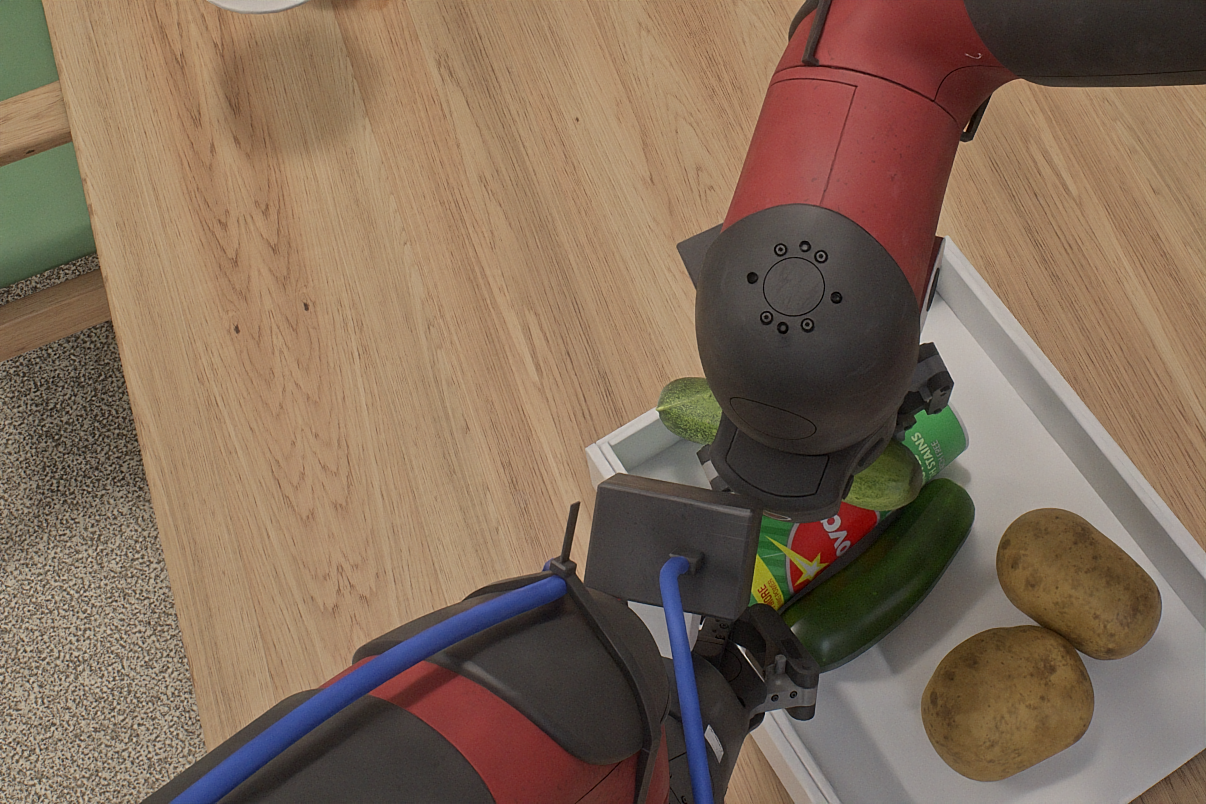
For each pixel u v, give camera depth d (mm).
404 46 1318
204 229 1243
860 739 1041
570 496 1135
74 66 1316
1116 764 1030
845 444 776
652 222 1236
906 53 742
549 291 1211
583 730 524
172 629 1876
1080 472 1121
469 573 1111
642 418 1097
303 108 1292
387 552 1119
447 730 493
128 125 1289
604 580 752
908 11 731
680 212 1240
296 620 1099
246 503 1138
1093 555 1020
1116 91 1282
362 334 1198
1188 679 1054
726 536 742
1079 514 1108
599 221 1238
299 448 1157
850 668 1062
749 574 758
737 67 1301
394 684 507
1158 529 1057
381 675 482
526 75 1302
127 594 1896
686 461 1132
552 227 1236
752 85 1293
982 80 752
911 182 738
